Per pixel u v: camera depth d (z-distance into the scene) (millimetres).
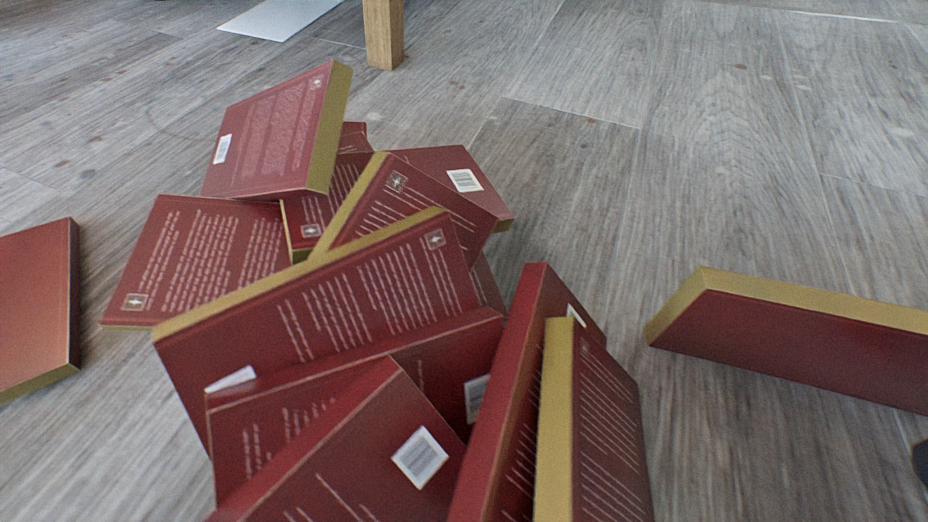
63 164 548
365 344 268
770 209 492
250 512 207
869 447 324
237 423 221
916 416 340
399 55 722
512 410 253
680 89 681
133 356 367
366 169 303
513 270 431
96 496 300
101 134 594
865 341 297
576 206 495
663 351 370
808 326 301
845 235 465
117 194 509
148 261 320
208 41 803
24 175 534
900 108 639
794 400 344
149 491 300
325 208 344
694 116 627
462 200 322
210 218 348
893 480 311
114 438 323
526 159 556
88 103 650
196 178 529
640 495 278
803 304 291
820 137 590
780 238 461
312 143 306
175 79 702
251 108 402
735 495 300
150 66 734
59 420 333
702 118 623
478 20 873
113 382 352
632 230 469
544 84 692
